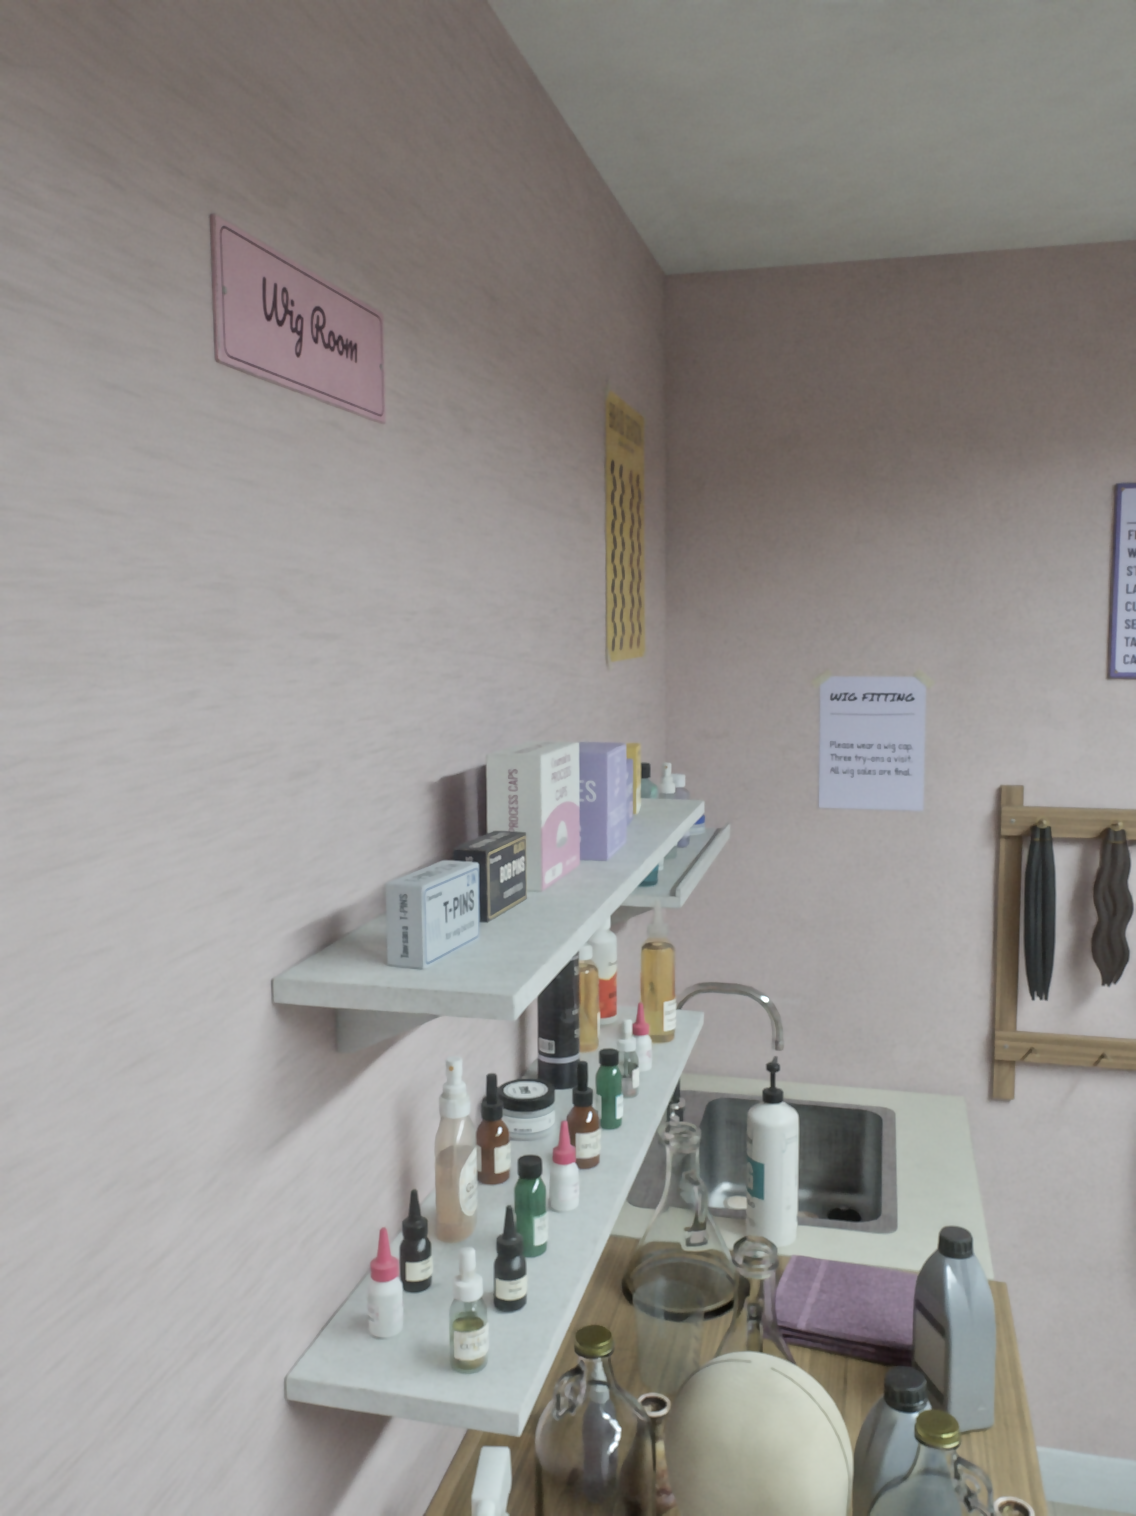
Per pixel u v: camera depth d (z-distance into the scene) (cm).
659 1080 163.5
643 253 236.7
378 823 117.0
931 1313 155.5
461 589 138.7
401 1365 101.6
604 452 207.3
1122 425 241.9
